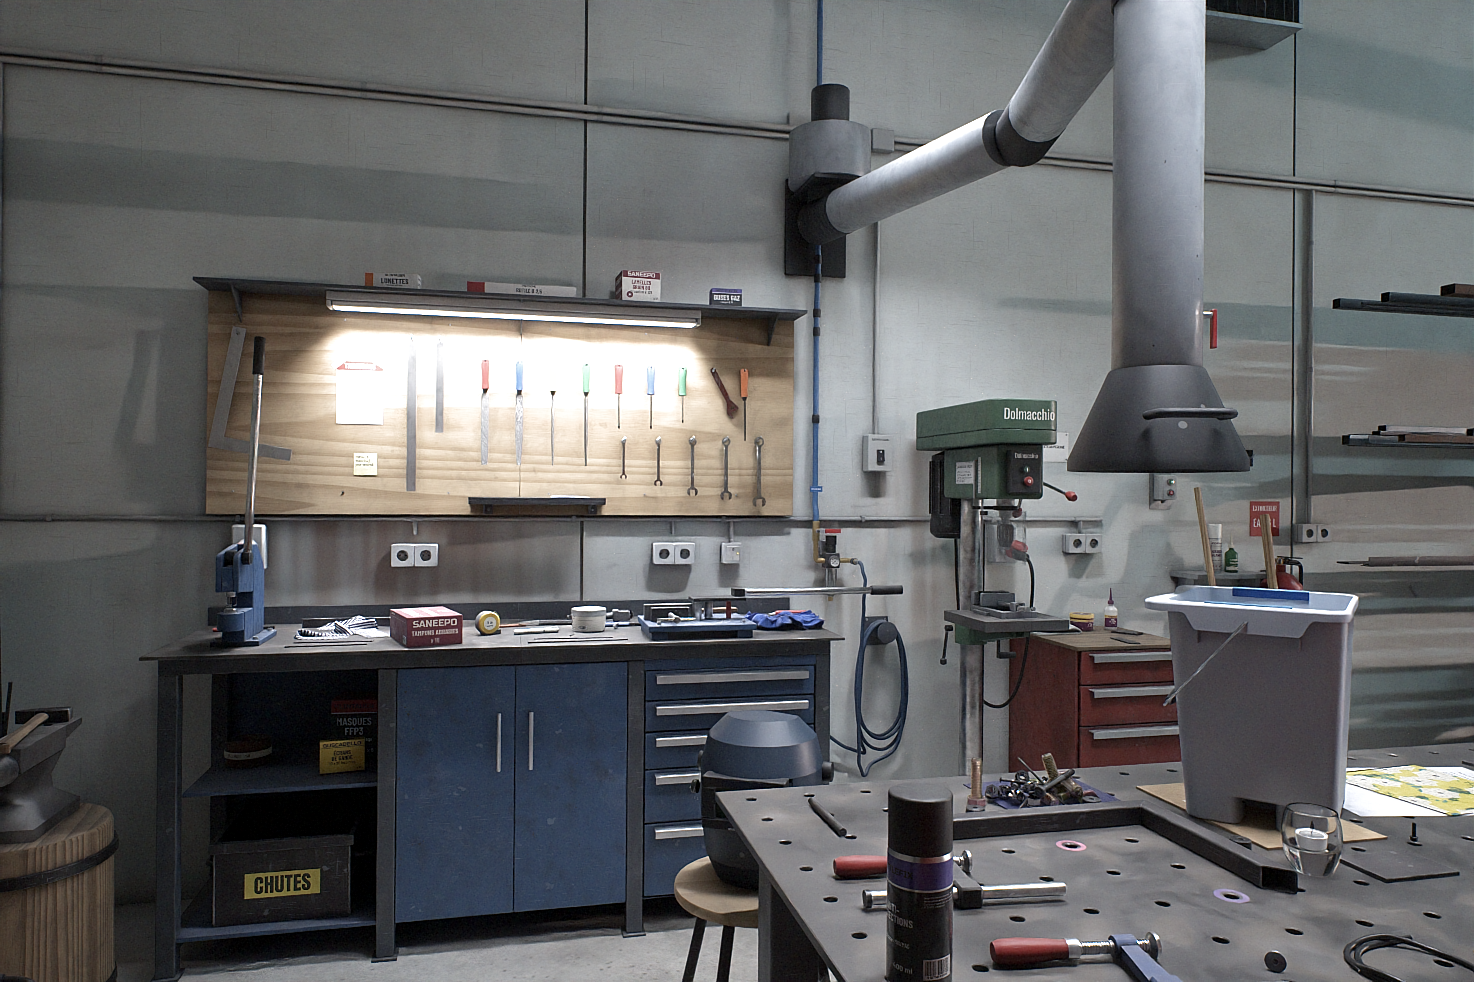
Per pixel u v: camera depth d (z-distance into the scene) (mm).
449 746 2820
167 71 3166
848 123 3381
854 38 3723
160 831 2643
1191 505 4073
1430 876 1283
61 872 2323
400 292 3161
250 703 3189
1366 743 4282
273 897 2765
